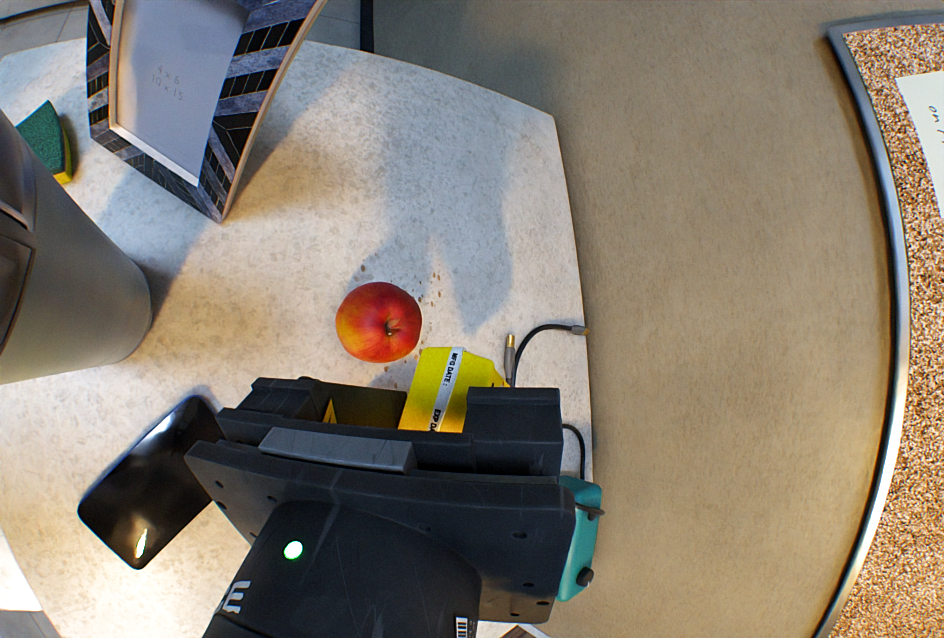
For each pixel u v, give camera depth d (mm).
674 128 366
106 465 169
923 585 116
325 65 275
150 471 186
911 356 176
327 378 289
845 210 228
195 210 217
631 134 414
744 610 335
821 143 230
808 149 244
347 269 301
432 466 82
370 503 67
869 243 213
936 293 146
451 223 371
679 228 393
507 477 74
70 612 116
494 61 575
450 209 370
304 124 269
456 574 68
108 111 132
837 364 259
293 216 269
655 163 399
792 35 206
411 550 65
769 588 310
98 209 165
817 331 276
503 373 416
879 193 190
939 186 120
